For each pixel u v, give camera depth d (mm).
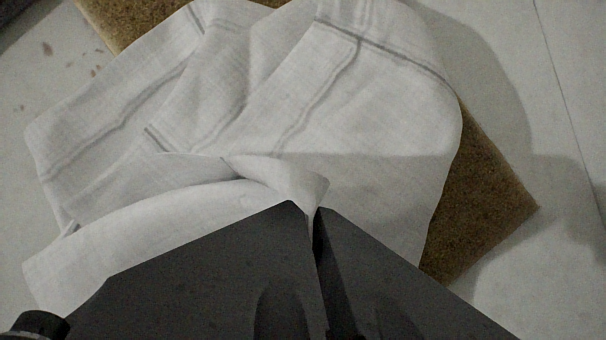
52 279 139
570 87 189
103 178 144
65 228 156
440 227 176
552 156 192
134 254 138
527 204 182
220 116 154
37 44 169
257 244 74
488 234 179
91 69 171
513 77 192
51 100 169
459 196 177
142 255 139
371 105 154
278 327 57
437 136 152
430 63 155
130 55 161
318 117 153
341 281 70
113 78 162
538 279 188
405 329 62
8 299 163
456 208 177
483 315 71
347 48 156
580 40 176
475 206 178
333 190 151
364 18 156
